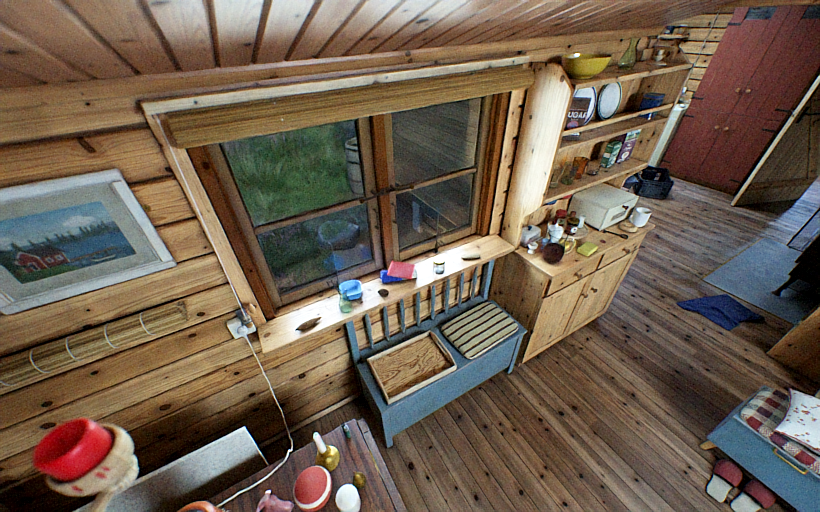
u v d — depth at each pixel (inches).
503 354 75.05
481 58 47.17
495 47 46.77
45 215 32.02
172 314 41.39
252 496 39.43
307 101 35.40
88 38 20.28
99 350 38.91
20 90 26.76
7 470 44.79
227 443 42.21
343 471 41.23
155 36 22.11
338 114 37.00
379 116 45.01
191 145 31.94
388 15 27.04
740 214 140.92
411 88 40.33
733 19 134.33
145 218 36.15
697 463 65.75
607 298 89.84
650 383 79.94
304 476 37.12
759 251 119.70
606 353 87.29
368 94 38.05
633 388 79.08
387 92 38.89
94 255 35.93
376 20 27.42
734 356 85.11
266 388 62.18
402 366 65.90
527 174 59.99
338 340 65.25
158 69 29.06
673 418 73.03
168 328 42.12
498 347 69.20
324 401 74.40
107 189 33.38
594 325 95.06
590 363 85.04
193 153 35.76
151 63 27.12
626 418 73.42
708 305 99.49
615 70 56.11
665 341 89.68
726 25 151.28
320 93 38.45
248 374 57.85
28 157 29.51
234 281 46.07
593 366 84.30
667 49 62.10
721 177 154.69
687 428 71.23
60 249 34.10
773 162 133.84
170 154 34.33
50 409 43.18
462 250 67.00
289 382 64.60
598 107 63.04
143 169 34.24
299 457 42.74
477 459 67.83
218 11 20.07
